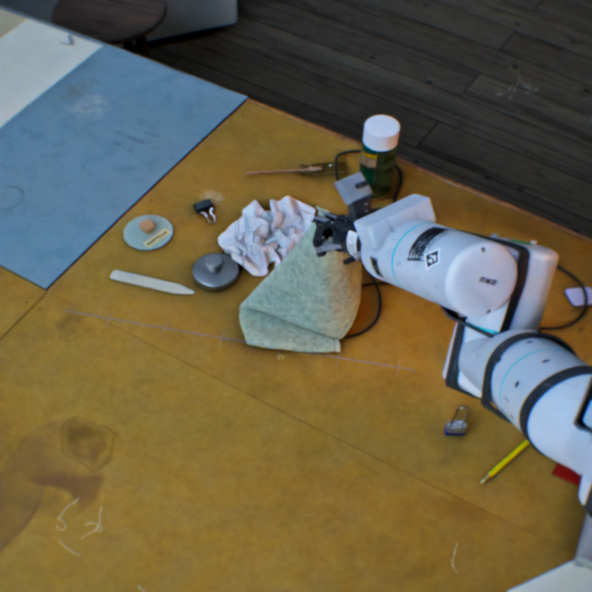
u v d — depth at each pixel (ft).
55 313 5.392
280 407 5.055
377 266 3.934
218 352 5.254
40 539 4.573
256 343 5.221
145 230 5.653
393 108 10.241
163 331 5.331
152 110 6.399
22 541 4.562
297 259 4.838
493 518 4.681
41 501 4.698
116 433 4.943
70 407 5.030
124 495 4.732
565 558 4.547
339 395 5.103
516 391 3.187
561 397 2.973
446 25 11.159
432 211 3.935
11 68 6.666
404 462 4.869
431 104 10.294
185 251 5.672
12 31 6.930
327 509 4.708
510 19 11.278
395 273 3.816
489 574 4.500
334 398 5.092
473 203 5.936
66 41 6.848
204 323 5.367
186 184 5.993
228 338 5.310
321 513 4.694
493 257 3.533
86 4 8.524
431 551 4.575
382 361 5.235
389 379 5.167
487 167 9.738
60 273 5.562
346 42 10.912
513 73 10.653
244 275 5.572
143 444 4.908
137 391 5.098
